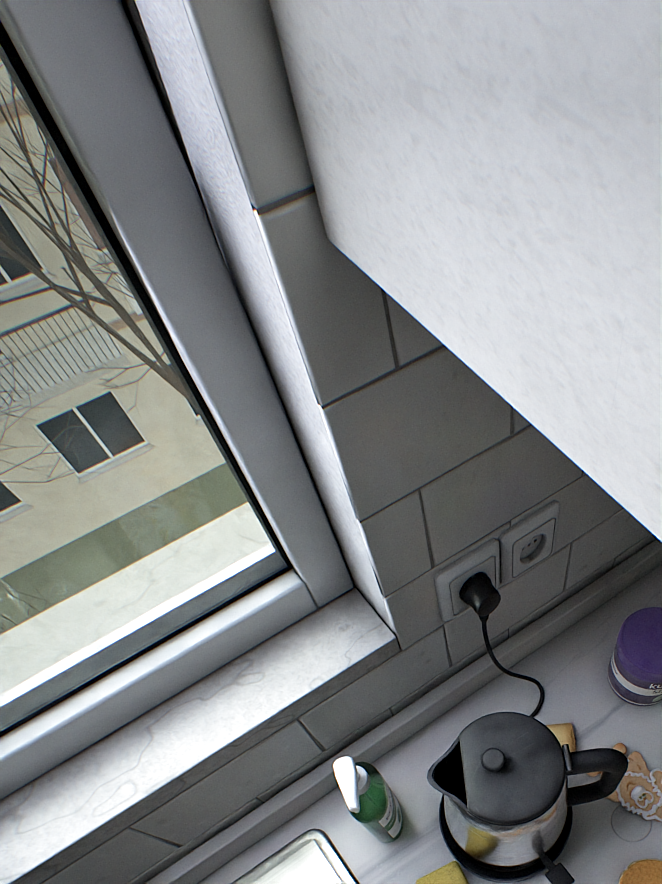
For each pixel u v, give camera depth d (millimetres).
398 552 519
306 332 324
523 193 175
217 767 597
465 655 763
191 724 586
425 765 780
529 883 722
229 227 312
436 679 763
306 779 721
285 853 733
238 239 312
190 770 572
